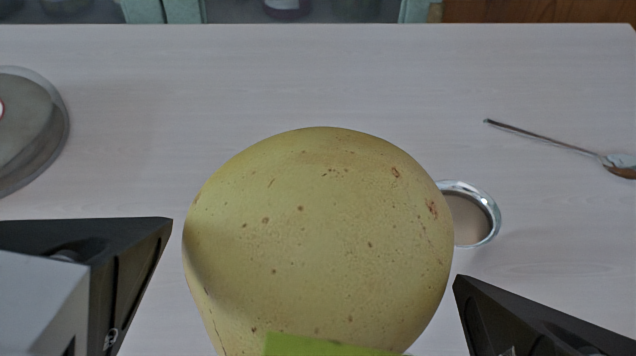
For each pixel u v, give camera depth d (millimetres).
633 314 436
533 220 501
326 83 639
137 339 414
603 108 616
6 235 96
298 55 678
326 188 132
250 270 125
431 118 599
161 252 140
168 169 538
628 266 468
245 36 706
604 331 119
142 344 411
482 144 571
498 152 563
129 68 653
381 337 132
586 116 606
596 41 712
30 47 680
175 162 545
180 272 456
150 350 408
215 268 128
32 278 77
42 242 96
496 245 481
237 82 638
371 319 129
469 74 656
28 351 65
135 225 128
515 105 617
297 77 646
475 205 432
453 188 433
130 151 555
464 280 149
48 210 499
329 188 132
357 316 127
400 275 131
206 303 133
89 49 679
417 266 135
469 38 711
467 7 1159
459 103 618
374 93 628
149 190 519
